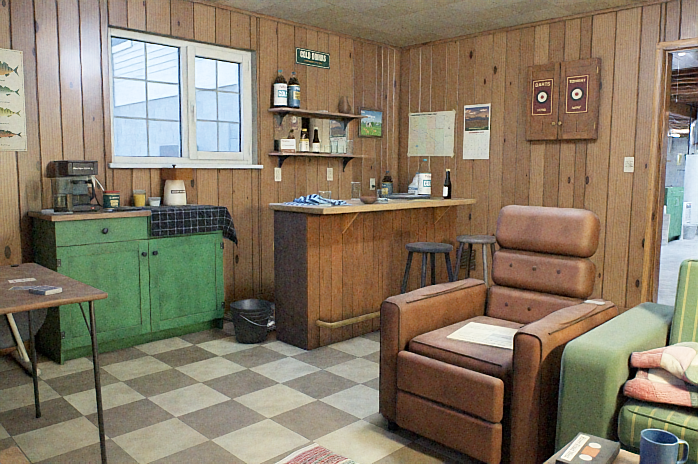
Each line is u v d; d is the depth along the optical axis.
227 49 4.450
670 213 8.861
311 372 3.192
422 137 5.652
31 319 2.514
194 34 4.152
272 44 4.650
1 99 3.307
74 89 3.594
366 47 5.424
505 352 2.169
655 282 4.325
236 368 3.246
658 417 1.651
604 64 4.350
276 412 2.663
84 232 3.287
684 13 3.933
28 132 3.428
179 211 3.678
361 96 5.432
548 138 4.613
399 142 5.878
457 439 2.139
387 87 5.681
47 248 3.291
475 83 5.178
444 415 2.176
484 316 2.702
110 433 2.432
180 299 3.770
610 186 4.385
